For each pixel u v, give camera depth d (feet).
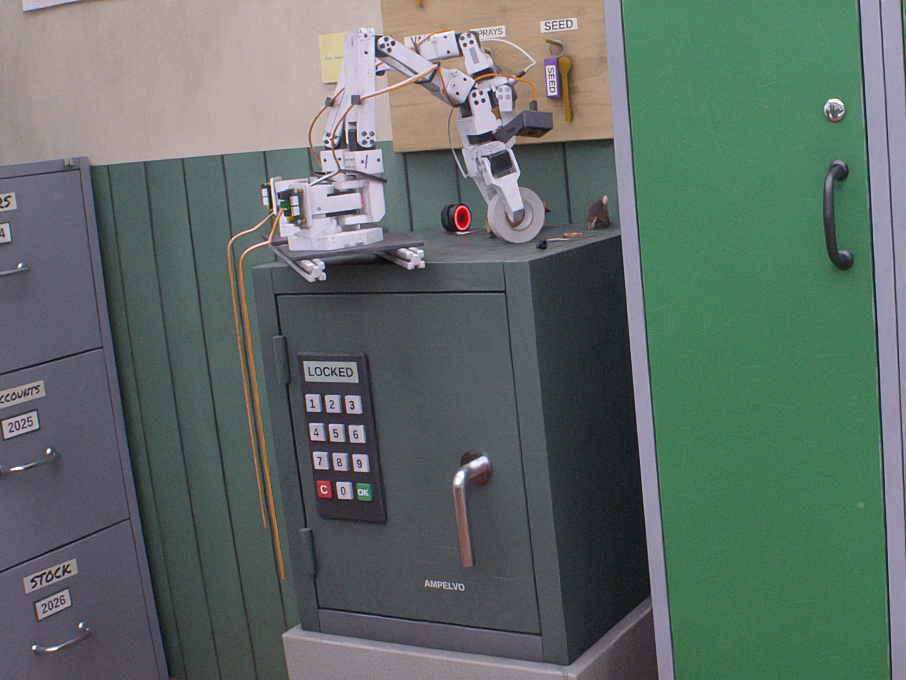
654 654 5.813
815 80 4.261
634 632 5.625
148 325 7.546
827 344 4.418
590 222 5.942
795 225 4.380
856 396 4.415
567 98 6.133
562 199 6.366
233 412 7.415
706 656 4.820
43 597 7.041
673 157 4.495
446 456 5.244
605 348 5.519
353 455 5.365
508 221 6.091
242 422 7.403
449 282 5.079
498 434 5.131
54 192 7.145
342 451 5.402
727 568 4.717
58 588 7.151
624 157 4.562
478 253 5.299
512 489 5.156
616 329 5.614
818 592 4.603
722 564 4.722
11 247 6.867
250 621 7.688
